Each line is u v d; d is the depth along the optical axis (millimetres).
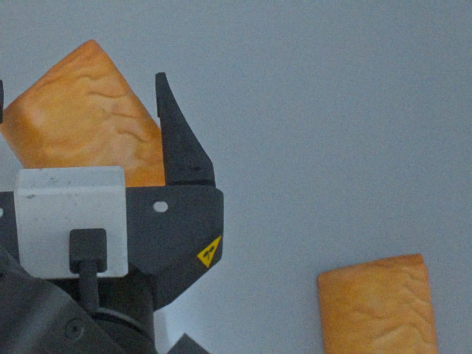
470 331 646
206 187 479
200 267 469
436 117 707
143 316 427
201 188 479
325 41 733
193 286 668
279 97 718
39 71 733
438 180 689
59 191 384
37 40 743
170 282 456
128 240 458
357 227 678
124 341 406
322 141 704
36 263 396
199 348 349
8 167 706
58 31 745
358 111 711
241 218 685
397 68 723
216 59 731
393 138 702
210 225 464
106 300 420
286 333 653
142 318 426
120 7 750
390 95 715
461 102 710
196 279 471
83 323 335
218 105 717
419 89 716
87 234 385
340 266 669
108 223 389
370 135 704
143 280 443
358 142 702
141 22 745
